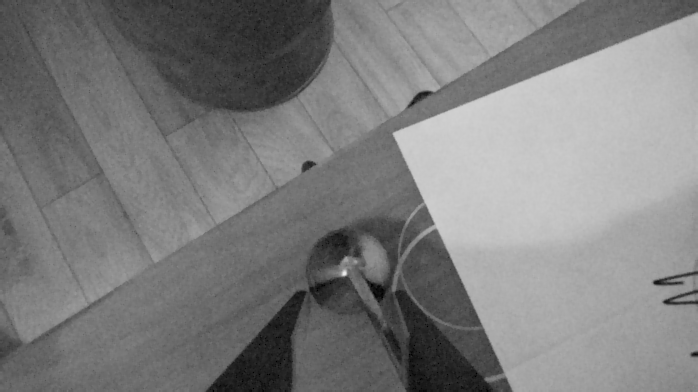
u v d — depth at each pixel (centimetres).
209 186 95.3
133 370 15.1
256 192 95.6
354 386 15.4
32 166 94.3
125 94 99.0
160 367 15.2
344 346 15.7
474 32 107.0
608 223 17.1
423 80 103.4
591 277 16.6
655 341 16.2
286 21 73.5
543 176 17.4
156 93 99.4
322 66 102.1
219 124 98.5
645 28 19.3
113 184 94.4
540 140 17.7
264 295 15.9
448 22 107.2
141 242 92.0
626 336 16.2
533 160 17.5
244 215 16.5
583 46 18.9
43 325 87.3
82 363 15.1
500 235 16.8
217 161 96.6
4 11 102.0
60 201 93.0
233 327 15.6
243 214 16.6
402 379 12.0
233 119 98.9
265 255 16.2
